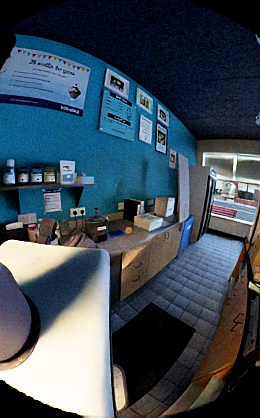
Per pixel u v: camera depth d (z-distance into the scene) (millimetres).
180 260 2261
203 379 248
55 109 917
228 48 448
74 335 56
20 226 871
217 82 1093
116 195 1717
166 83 1441
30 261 123
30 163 914
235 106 1463
